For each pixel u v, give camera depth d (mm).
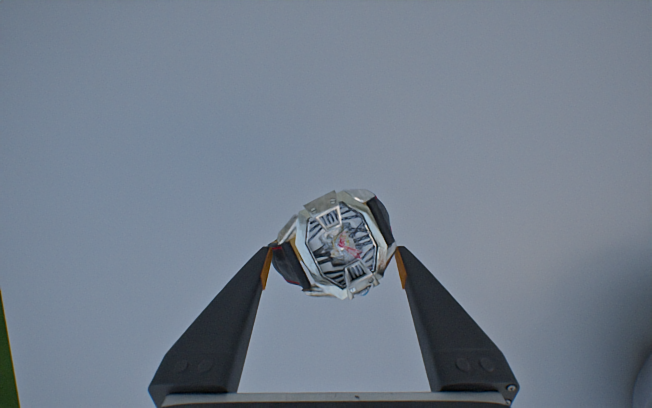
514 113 325
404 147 340
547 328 344
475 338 117
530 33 316
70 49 369
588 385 345
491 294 346
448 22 323
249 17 343
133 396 409
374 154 344
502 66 321
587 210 327
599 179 323
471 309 350
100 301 399
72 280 400
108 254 391
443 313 128
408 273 152
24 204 396
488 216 338
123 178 379
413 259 162
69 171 385
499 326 349
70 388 418
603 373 342
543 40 315
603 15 307
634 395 314
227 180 365
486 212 338
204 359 109
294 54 342
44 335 413
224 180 365
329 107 344
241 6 343
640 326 333
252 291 141
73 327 407
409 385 367
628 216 324
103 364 408
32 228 399
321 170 352
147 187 376
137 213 381
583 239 330
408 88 333
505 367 107
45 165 388
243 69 350
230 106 356
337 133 346
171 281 386
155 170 373
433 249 348
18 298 412
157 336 396
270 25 342
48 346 415
